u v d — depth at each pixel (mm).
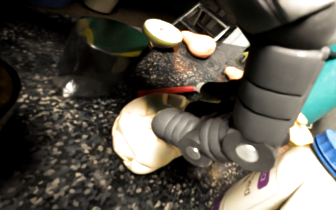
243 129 56
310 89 75
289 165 143
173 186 171
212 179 203
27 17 226
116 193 142
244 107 54
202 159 73
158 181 167
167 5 3321
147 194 154
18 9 227
